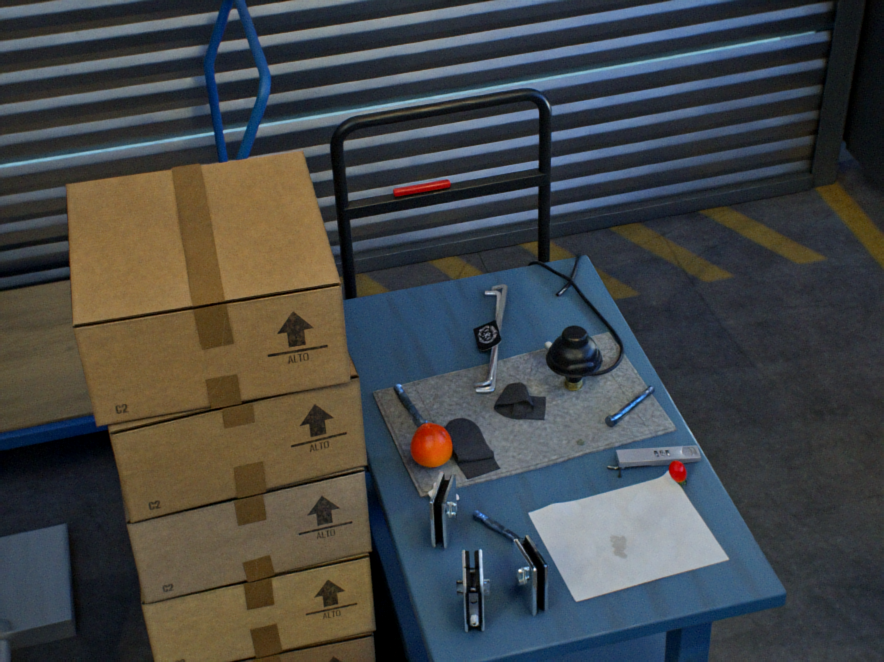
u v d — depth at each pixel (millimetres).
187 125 3878
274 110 3914
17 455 3717
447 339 2996
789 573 3305
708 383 3816
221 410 2305
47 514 3550
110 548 3453
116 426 2279
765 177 4448
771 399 3758
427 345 2984
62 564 3402
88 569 3405
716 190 4415
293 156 2494
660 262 4236
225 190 2422
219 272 2240
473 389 2865
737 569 2485
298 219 2345
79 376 3660
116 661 3194
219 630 2609
